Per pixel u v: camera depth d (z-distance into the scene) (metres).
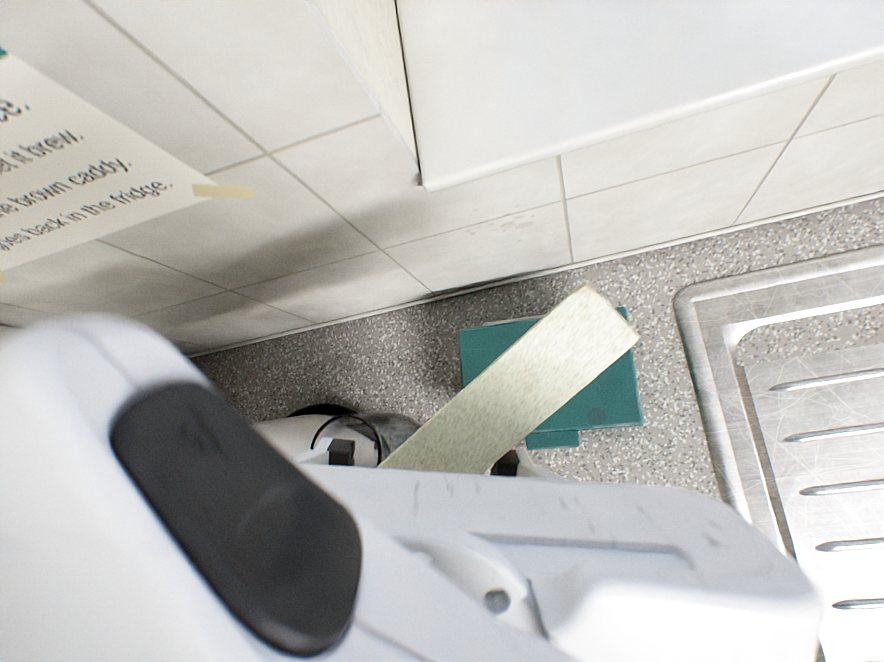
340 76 0.222
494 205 0.364
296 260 0.408
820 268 0.445
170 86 0.214
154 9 0.179
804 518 0.424
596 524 0.142
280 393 0.595
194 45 0.196
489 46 0.301
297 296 0.491
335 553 0.053
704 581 0.104
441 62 0.310
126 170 0.263
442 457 0.190
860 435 0.422
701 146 0.325
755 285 0.459
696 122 0.297
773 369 0.450
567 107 0.279
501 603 0.110
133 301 0.443
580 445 0.484
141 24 0.184
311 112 0.242
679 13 0.269
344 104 0.240
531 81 0.289
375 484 0.155
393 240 0.397
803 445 0.433
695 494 0.163
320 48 0.206
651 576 0.103
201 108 0.229
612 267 0.504
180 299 0.455
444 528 0.110
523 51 0.294
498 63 0.297
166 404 0.051
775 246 0.463
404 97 0.307
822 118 0.313
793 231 0.461
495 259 0.471
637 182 0.361
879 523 0.408
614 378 0.405
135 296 0.433
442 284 0.519
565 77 0.283
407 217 0.363
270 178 0.291
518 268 0.504
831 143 0.346
